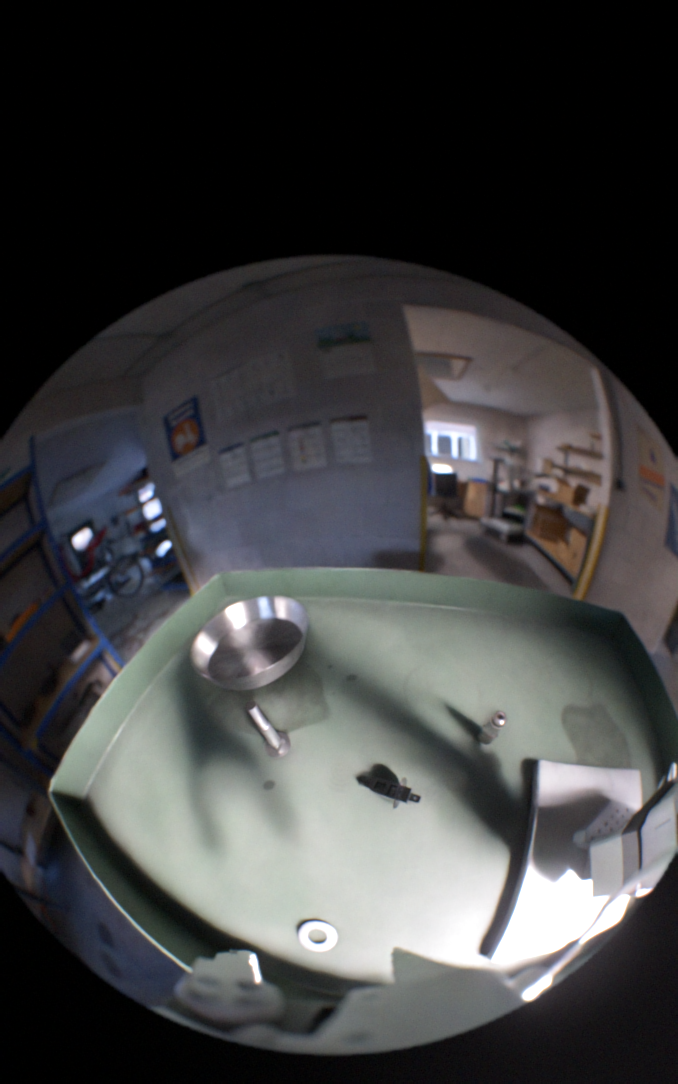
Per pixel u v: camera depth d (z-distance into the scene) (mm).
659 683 99
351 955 73
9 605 423
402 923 88
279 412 936
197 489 1398
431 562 2265
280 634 300
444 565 2197
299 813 160
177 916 85
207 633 290
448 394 2231
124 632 2184
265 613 327
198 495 1435
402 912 95
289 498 1354
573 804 101
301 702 236
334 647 289
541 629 265
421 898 100
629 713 134
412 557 1426
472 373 1205
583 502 1319
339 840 142
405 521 1278
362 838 141
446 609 318
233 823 154
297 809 162
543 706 186
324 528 1453
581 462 1273
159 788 174
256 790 175
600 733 140
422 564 1434
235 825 153
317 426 976
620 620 197
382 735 201
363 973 59
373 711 220
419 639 281
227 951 69
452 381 1640
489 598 288
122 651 1887
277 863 131
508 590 269
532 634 260
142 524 2977
